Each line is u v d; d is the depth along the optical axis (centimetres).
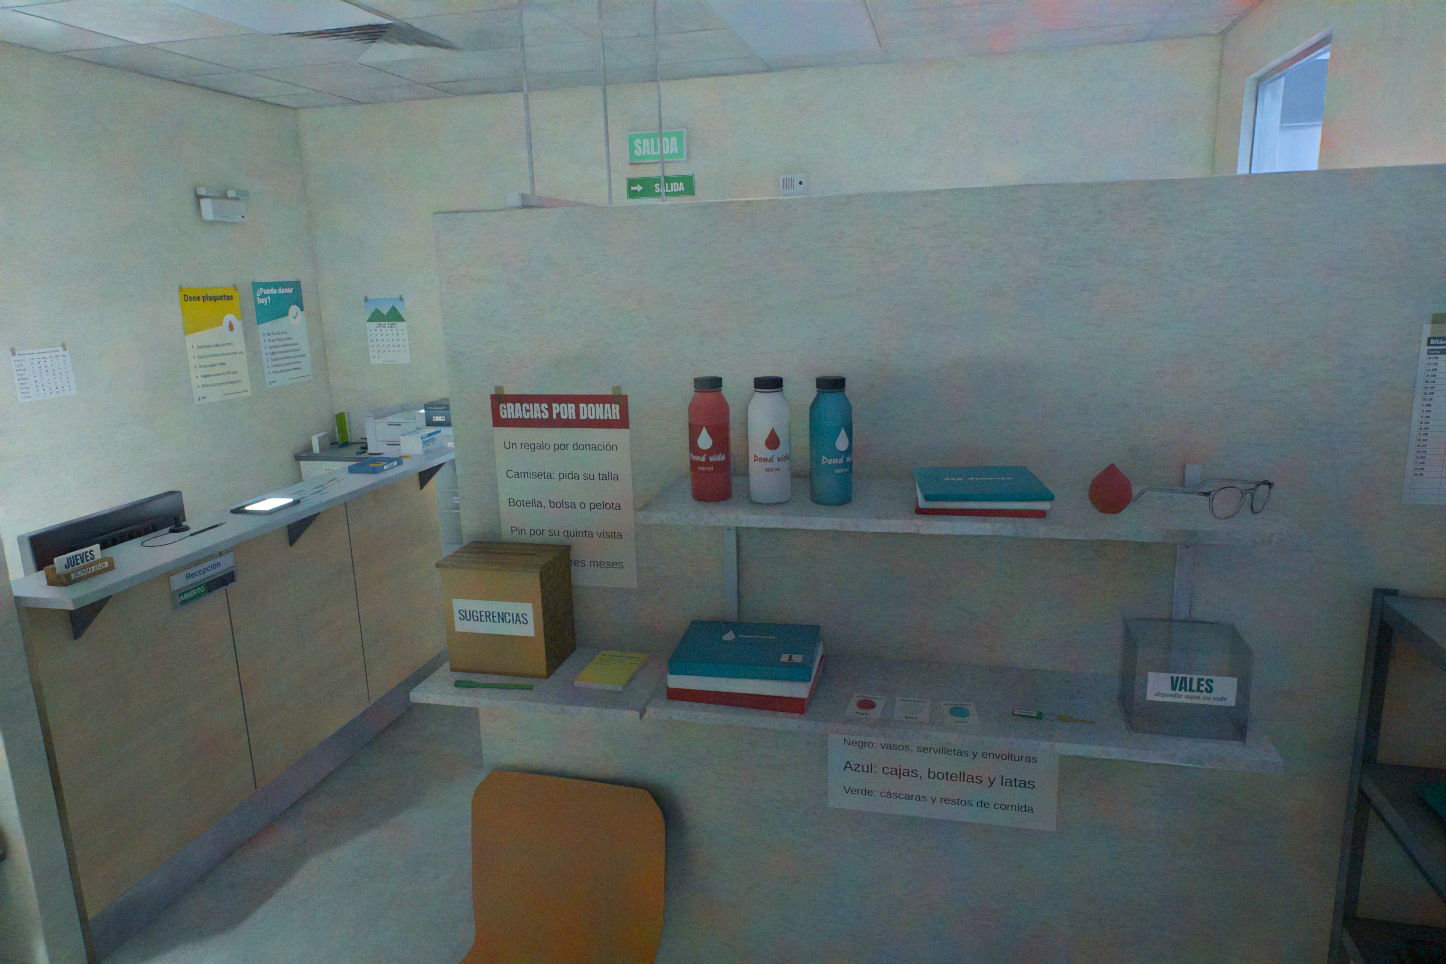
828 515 145.2
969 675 167.0
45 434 416.5
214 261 508.3
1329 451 150.4
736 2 361.4
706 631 170.1
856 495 157.0
